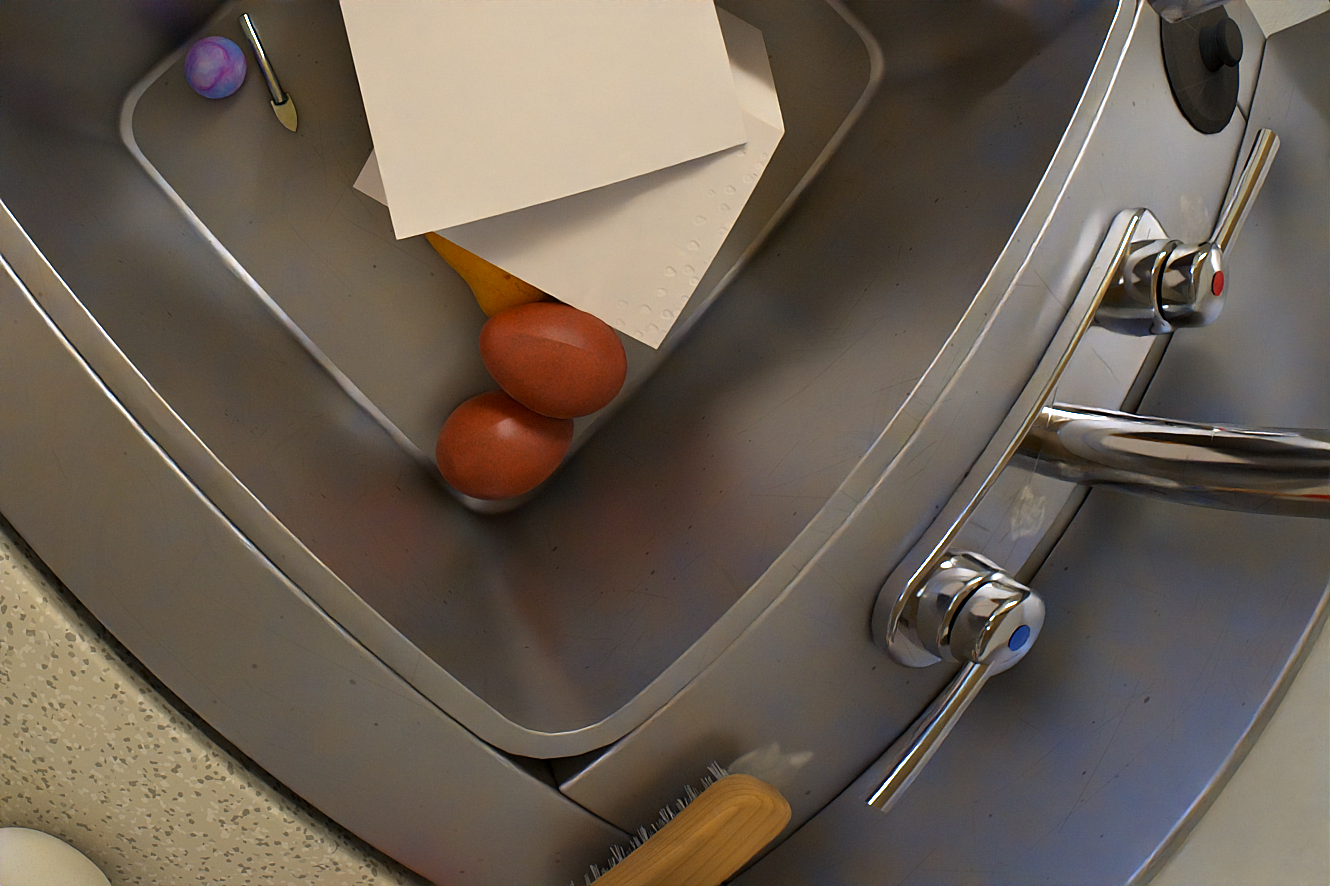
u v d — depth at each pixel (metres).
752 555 0.219
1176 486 0.123
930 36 0.405
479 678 0.213
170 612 0.211
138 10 0.404
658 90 0.358
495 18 0.365
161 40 0.449
